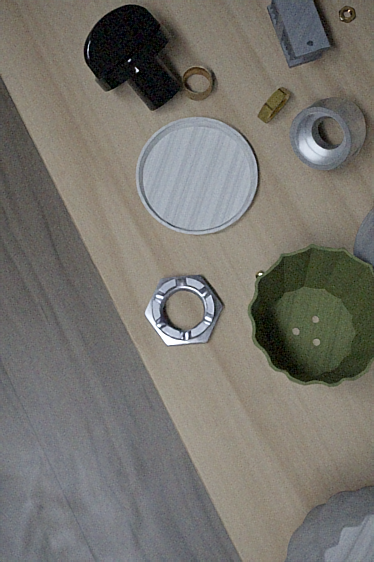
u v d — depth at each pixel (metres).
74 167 0.777
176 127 0.776
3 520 1.616
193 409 0.745
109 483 1.624
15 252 1.688
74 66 0.790
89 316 1.669
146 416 1.641
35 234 1.693
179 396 0.747
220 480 0.737
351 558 0.600
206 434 0.742
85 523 1.614
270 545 0.729
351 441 0.741
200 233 0.758
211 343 0.753
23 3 0.799
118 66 0.738
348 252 0.690
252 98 0.785
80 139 0.780
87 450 1.633
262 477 0.737
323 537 0.613
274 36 0.793
